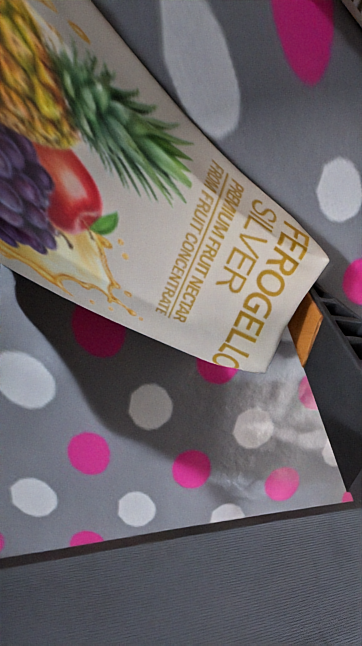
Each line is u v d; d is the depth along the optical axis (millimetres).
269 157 88
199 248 67
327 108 87
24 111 50
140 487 137
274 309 85
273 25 77
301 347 107
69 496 124
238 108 81
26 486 114
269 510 173
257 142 85
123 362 106
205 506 156
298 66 81
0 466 107
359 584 51
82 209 57
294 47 79
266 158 88
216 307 77
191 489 148
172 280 69
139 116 54
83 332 96
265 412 142
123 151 55
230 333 82
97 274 62
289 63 80
